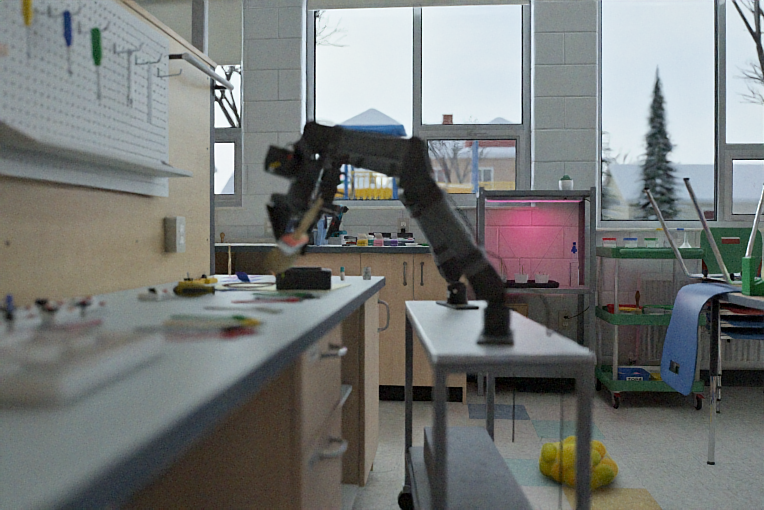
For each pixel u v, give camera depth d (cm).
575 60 414.4
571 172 416.2
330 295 178.9
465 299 204.9
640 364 405.0
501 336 138.8
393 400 376.6
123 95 183.8
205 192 257.2
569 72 414.9
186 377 74.8
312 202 195.2
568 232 417.2
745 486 243.7
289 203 142.8
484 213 386.0
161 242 217.1
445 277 204.5
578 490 125.4
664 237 411.8
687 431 314.8
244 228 435.9
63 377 61.7
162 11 445.5
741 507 224.5
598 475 241.1
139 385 70.6
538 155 417.8
